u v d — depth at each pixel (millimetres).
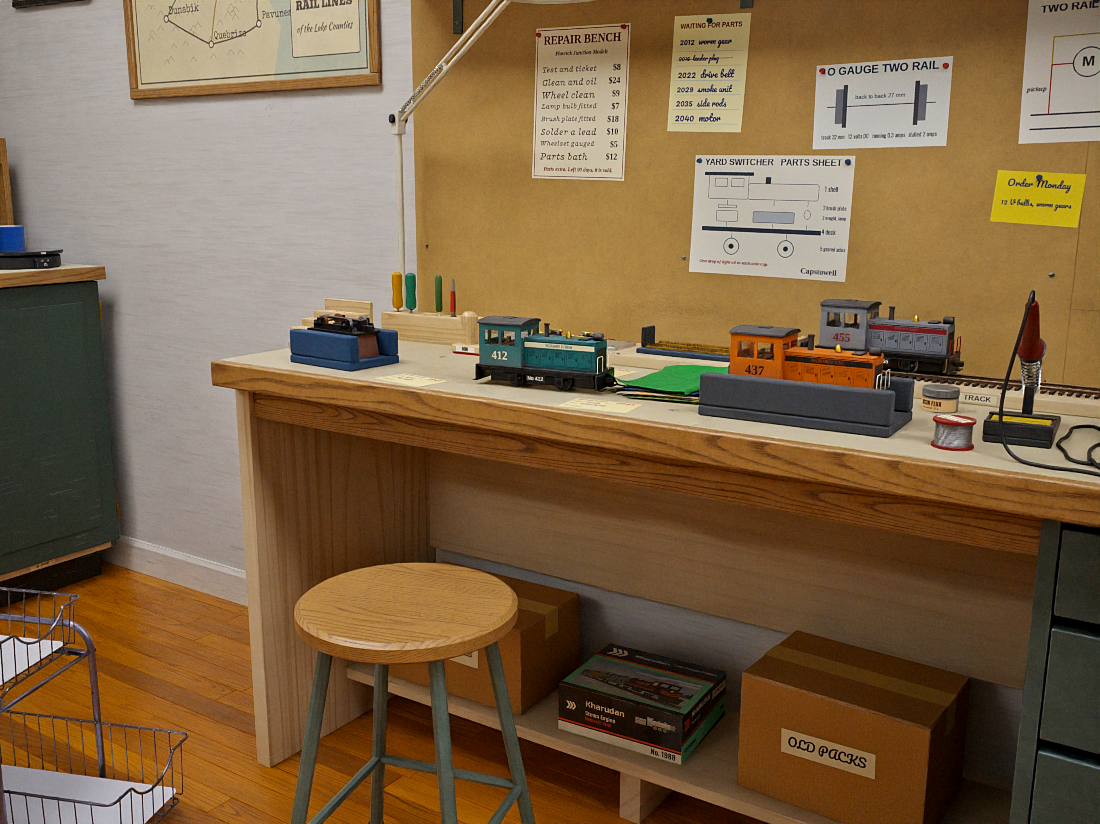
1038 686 1214
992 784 1798
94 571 2993
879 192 1699
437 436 1659
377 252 2343
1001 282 1623
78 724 2186
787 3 1727
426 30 2129
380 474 2184
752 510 1904
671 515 1998
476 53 2073
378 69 2236
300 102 2390
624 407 1467
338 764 2040
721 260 1864
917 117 1645
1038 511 1133
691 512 1973
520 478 2179
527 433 1487
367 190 2327
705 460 1341
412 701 2287
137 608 2776
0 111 3028
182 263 2710
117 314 2896
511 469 2187
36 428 2719
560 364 1573
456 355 1903
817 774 1659
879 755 1591
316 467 2030
